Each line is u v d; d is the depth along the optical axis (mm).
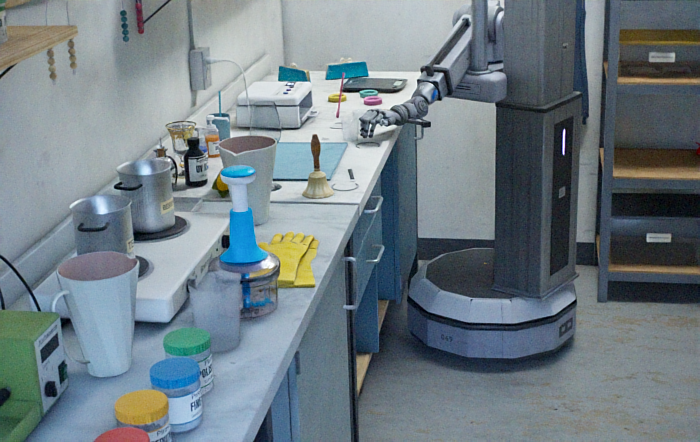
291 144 3278
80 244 2145
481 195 4672
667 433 3385
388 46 4528
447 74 3468
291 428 2266
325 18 4534
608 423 3453
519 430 3430
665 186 4125
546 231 3685
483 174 4640
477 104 4546
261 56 4240
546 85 3548
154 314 2079
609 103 4056
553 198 3679
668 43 4014
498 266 3806
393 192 3780
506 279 3801
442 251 4781
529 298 3751
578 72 4381
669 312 4214
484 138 4589
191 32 3366
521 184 3656
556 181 3675
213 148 3167
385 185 3774
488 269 4019
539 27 3480
